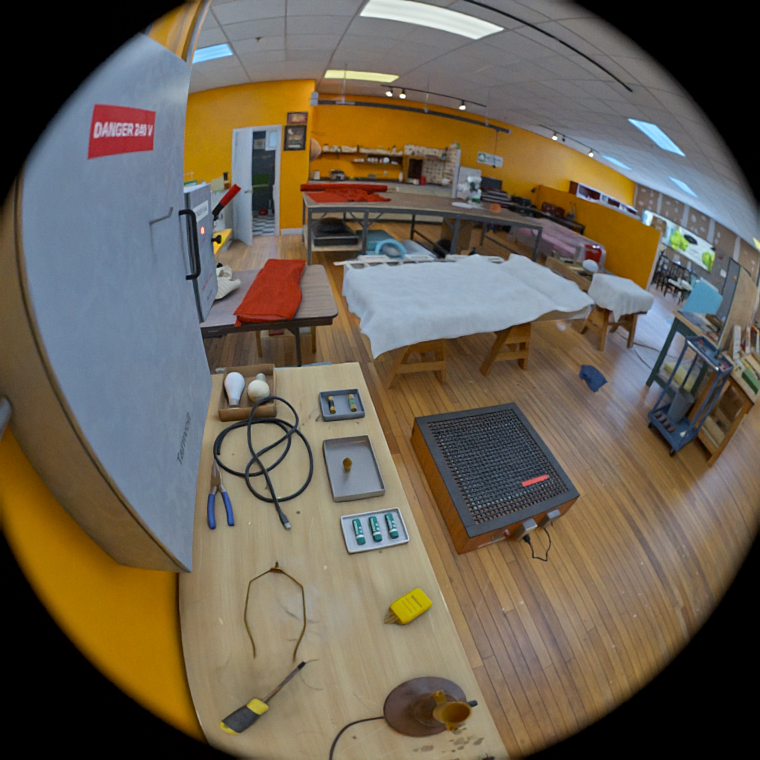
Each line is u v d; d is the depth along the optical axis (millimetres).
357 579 482
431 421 1837
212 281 667
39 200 83
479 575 1283
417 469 1796
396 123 6107
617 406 2350
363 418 803
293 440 726
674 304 5661
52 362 125
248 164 4255
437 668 350
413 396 2300
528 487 1489
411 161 6714
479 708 275
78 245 146
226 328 1487
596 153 6278
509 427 1842
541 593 1173
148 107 191
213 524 516
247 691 277
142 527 230
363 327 1835
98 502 196
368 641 390
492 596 1189
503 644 980
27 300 97
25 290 93
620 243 5538
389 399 2256
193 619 363
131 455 228
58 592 116
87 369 171
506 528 1336
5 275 79
